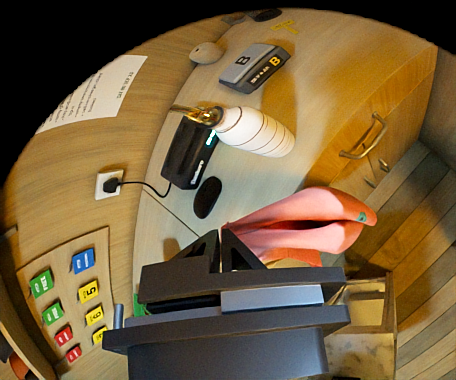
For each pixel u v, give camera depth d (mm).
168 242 511
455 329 1001
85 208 315
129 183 376
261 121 166
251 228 150
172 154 297
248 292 77
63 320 455
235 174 328
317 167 291
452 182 621
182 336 66
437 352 1130
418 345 1183
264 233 164
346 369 639
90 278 507
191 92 217
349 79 135
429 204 764
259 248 151
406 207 841
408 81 116
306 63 128
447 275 898
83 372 730
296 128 235
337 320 78
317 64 125
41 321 323
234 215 380
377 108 195
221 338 72
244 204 358
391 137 364
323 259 1226
